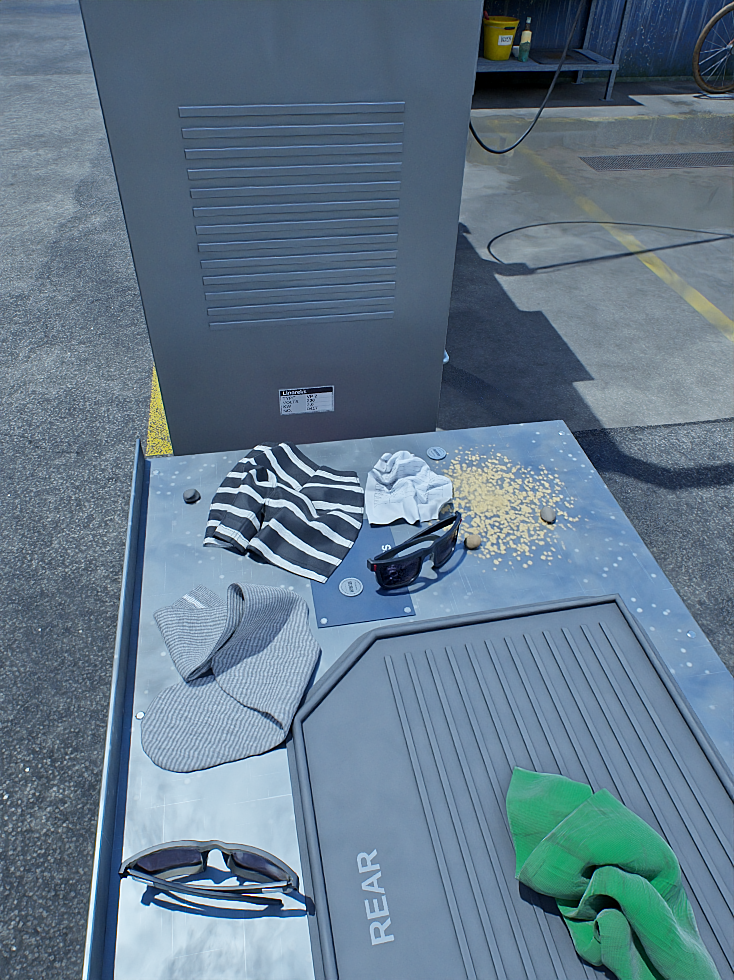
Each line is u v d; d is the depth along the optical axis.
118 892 0.562
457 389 2.486
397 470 0.928
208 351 1.064
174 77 0.821
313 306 1.042
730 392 2.512
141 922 0.546
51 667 1.596
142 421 2.305
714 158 4.595
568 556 0.849
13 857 1.291
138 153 0.867
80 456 2.162
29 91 5.522
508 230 3.600
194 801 0.617
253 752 0.649
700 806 0.618
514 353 2.681
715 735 0.676
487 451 1.000
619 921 0.508
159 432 2.256
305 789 0.614
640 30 6.029
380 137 0.906
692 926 0.542
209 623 0.751
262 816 0.609
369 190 0.944
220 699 0.689
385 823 0.602
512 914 0.549
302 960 0.530
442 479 0.928
